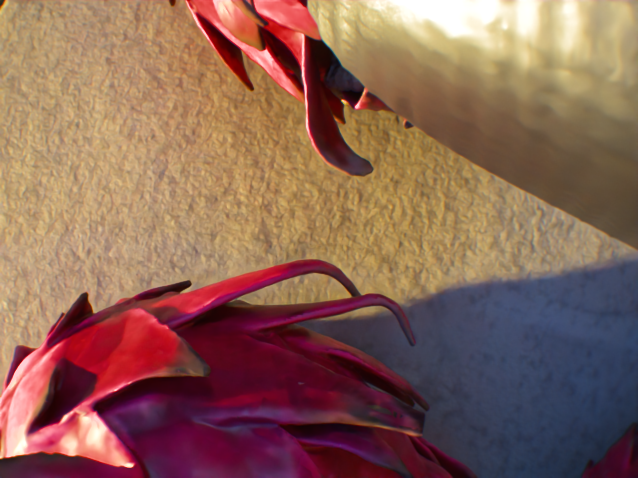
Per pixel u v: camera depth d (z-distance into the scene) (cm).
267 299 19.7
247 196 19.7
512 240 18.3
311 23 12.6
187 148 20.1
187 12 20.0
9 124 21.2
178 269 20.2
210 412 11.9
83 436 11.9
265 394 12.0
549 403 18.1
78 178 20.7
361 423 11.3
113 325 14.1
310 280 19.4
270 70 14.7
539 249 18.2
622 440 14.5
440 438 18.8
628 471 13.2
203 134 20.0
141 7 20.3
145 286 20.3
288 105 19.5
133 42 20.3
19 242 21.1
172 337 12.5
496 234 18.4
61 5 20.8
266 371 12.5
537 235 18.2
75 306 14.7
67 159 20.8
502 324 18.4
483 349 18.5
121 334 13.7
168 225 20.2
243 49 15.5
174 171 20.1
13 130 21.2
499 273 18.4
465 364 18.6
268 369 12.5
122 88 20.4
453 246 18.7
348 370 14.5
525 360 18.3
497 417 18.4
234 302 15.3
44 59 20.9
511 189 18.3
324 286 19.4
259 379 12.3
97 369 13.0
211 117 19.9
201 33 19.9
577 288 17.9
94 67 20.6
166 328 12.8
